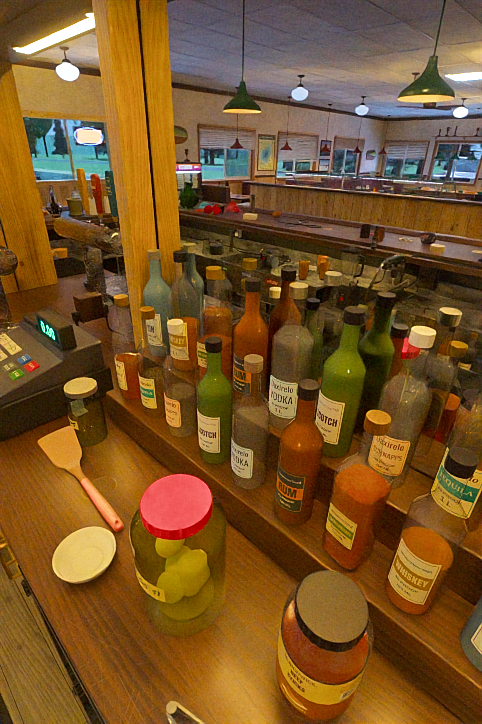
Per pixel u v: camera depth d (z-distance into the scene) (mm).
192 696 575
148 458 1027
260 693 580
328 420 717
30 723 1220
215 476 840
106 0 781
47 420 1144
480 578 582
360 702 572
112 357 1524
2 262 1379
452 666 531
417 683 594
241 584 730
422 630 572
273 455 844
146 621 668
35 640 1433
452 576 617
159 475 973
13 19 1223
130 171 947
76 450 1004
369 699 576
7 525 833
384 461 657
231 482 826
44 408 1124
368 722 551
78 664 608
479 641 511
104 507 852
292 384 762
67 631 650
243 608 691
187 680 593
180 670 605
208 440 839
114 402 1100
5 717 1227
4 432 1062
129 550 788
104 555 767
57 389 1132
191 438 951
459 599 613
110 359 1509
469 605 605
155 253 989
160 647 633
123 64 848
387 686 590
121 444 1073
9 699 1273
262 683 592
